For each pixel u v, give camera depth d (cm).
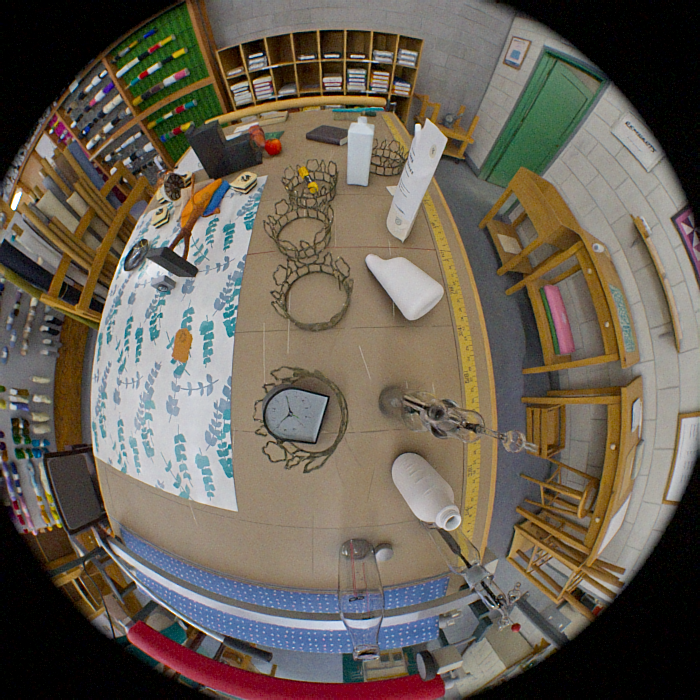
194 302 43.2
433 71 91.8
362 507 33.4
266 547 30.4
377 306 43.1
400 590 26.9
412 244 47.2
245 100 104.5
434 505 19.2
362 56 70.6
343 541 31.3
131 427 35.3
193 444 35.5
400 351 40.8
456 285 44.6
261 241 47.3
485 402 38.2
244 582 26.8
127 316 42.6
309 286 44.1
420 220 49.4
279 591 26.6
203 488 33.1
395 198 39.6
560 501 79.1
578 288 92.6
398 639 17.9
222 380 39.0
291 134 63.2
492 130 124.7
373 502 33.6
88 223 65.9
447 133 148.6
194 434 36.0
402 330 41.8
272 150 54.9
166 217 48.7
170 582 18.4
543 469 107.8
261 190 52.4
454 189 175.0
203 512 31.7
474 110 128.8
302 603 25.6
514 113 82.5
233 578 26.9
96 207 63.7
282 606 24.9
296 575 28.5
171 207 53.0
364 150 40.2
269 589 26.6
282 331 41.6
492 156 147.7
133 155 112.5
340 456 35.9
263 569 28.5
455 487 33.9
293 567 29.2
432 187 53.6
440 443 36.4
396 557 30.0
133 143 100.5
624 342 41.8
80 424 107.6
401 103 133.7
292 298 43.4
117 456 32.7
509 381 126.9
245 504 32.9
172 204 53.4
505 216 160.6
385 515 32.9
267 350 40.7
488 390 38.8
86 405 114.8
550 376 126.8
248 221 49.0
